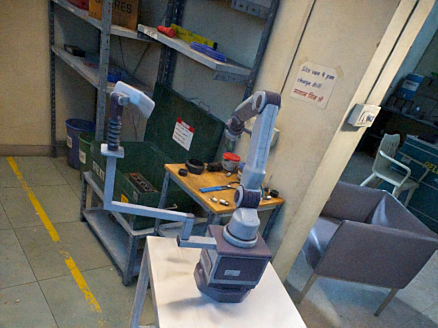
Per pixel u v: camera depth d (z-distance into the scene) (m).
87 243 2.454
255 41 1.772
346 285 2.854
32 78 2.930
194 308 1.182
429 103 6.061
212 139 2.032
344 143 1.610
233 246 1.157
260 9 1.588
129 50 2.747
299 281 2.731
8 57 2.761
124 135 3.075
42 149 3.303
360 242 2.175
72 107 3.239
